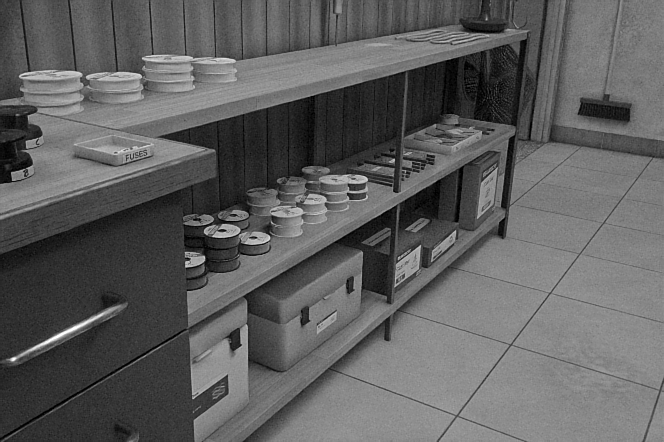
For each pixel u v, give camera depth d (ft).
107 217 2.134
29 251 1.921
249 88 4.291
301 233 5.150
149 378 2.452
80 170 2.084
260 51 5.619
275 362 5.361
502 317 7.125
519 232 9.350
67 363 2.120
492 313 7.199
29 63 3.899
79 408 2.200
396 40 6.921
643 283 7.973
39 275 1.966
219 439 4.623
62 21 4.021
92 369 2.212
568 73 13.565
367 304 6.463
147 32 4.577
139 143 2.267
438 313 7.166
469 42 6.936
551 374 6.172
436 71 8.645
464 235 8.132
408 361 6.303
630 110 13.161
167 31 4.724
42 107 3.433
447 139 7.569
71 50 4.113
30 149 2.281
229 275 4.463
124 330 2.297
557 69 13.541
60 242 2.004
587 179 11.703
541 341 6.699
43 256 1.964
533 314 7.213
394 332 6.781
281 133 6.104
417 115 8.439
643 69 12.843
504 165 12.343
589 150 13.493
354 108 7.103
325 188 5.571
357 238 6.831
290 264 4.797
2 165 1.938
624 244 9.057
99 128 2.570
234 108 3.942
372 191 6.124
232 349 4.620
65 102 3.458
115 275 2.212
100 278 2.161
